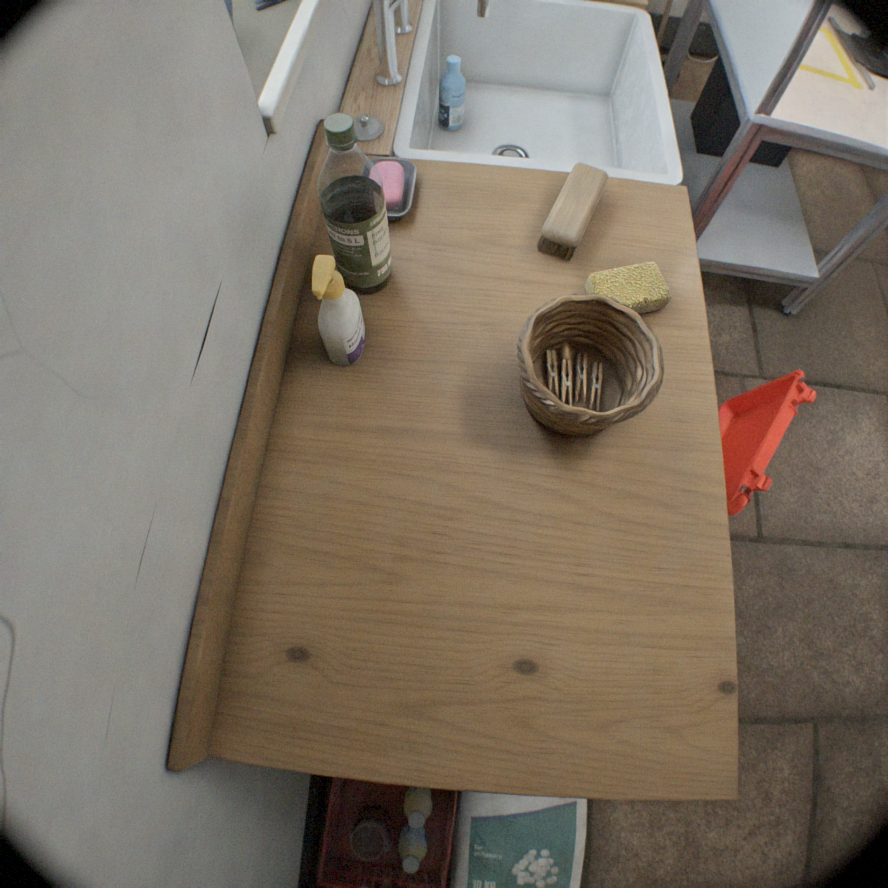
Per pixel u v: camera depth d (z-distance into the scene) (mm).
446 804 1286
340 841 1249
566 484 659
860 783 1284
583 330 689
